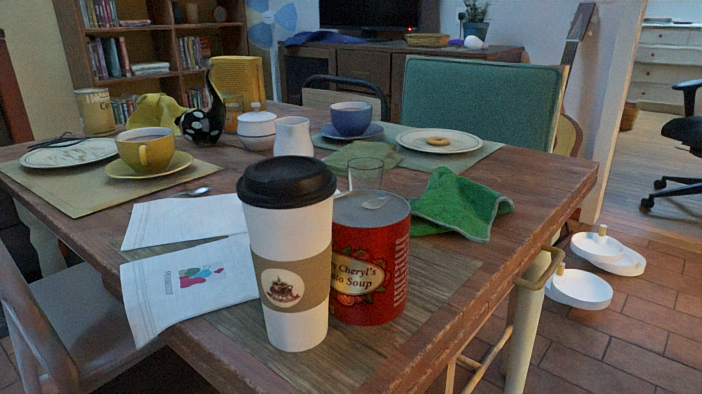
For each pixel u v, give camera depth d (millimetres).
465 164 847
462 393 1004
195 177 793
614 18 1902
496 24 2236
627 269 1749
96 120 1057
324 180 345
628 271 1753
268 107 1374
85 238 592
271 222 333
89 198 707
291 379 363
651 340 1448
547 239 659
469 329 469
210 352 395
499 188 747
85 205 682
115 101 2354
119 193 724
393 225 389
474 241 578
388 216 408
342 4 2567
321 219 348
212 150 959
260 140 925
